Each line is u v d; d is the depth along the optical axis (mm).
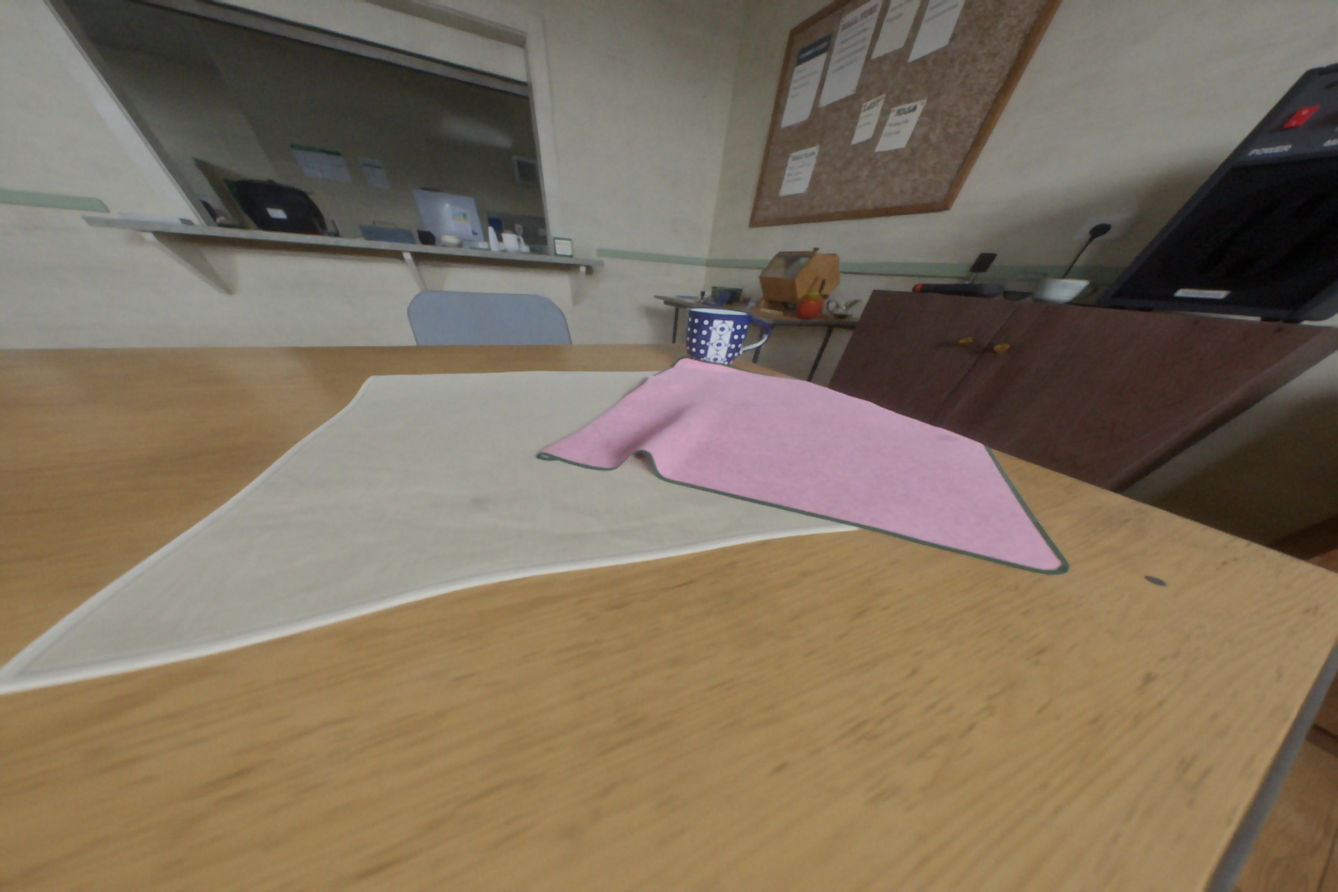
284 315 1961
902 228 1467
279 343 2035
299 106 3596
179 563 146
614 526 186
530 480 219
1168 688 130
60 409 262
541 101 1764
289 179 3891
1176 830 94
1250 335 633
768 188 1976
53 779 88
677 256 2526
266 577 143
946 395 1082
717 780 97
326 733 100
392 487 203
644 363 519
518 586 150
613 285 2511
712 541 181
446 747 99
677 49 1830
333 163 3928
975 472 273
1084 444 852
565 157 1952
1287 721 122
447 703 109
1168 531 222
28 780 87
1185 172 889
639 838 86
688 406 342
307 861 79
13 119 1307
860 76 1440
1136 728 116
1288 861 543
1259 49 775
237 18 1403
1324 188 595
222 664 114
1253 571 193
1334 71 567
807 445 292
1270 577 189
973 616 152
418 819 86
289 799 88
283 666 115
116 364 356
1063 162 1053
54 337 1702
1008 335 919
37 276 1564
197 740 97
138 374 336
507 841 84
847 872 83
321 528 170
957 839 90
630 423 308
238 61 3305
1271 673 138
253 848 80
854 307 1741
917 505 223
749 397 400
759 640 135
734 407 365
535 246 5076
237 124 4710
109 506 175
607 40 1720
